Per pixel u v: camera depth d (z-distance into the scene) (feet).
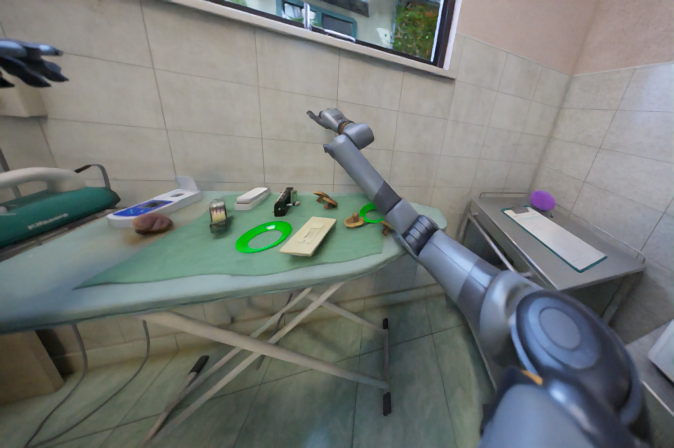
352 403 2.169
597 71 2.685
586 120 2.755
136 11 1.418
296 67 1.839
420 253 1.118
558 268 1.642
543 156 3.395
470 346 2.921
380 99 2.187
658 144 2.026
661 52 2.080
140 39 1.467
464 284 0.803
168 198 1.455
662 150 1.994
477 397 2.398
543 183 3.337
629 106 2.296
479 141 2.840
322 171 2.232
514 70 2.646
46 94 1.405
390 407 2.147
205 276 1.033
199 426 1.858
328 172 2.258
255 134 1.903
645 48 2.213
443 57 2.492
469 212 2.803
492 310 0.644
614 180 2.362
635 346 0.978
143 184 1.745
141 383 2.041
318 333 2.737
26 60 0.743
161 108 1.626
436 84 2.346
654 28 2.156
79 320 0.827
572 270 1.650
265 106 1.857
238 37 1.641
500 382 0.494
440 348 2.827
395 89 2.206
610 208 2.372
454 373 2.581
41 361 1.783
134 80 1.524
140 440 1.736
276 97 1.863
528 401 0.343
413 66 2.086
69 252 1.026
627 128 2.293
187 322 1.267
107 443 1.696
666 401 0.783
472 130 2.736
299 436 1.903
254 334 1.922
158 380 2.080
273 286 1.072
